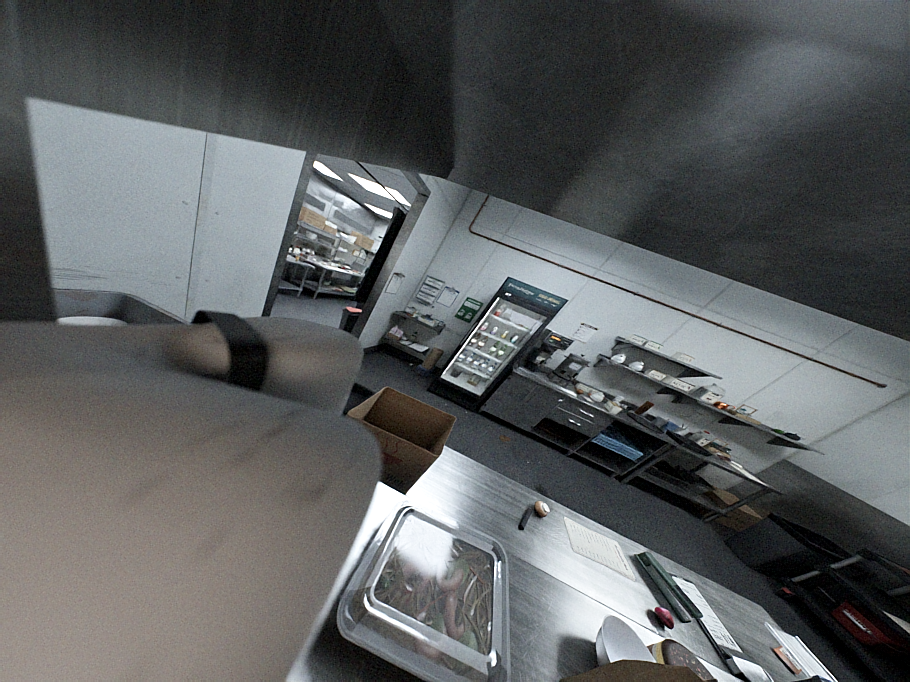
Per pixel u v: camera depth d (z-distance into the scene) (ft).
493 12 0.348
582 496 6.014
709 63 0.308
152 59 0.270
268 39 0.330
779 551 5.631
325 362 0.322
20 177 0.186
